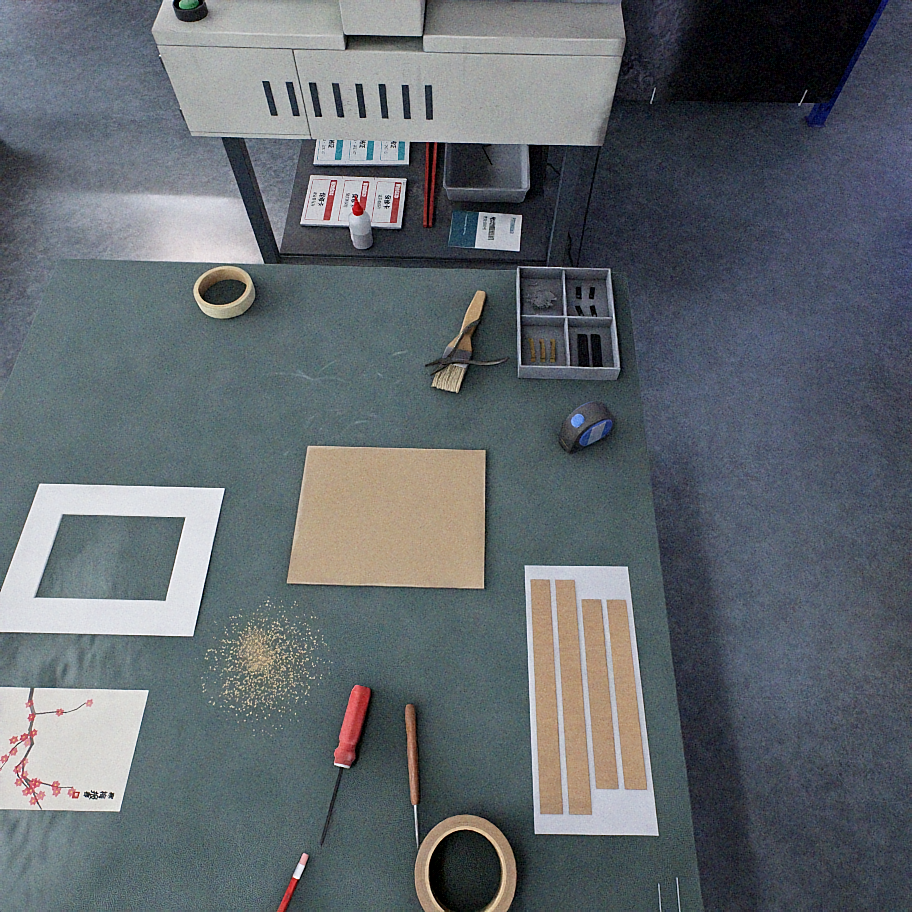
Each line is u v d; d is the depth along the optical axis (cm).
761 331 217.9
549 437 99.3
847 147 260.1
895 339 216.6
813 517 187.2
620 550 91.1
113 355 105.9
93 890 72.6
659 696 82.2
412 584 88.4
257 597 87.7
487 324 109.3
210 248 233.6
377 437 99.2
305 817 75.9
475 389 103.3
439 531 91.9
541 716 80.9
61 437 98.8
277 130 158.7
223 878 73.2
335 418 100.7
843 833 151.2
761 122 267.0
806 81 249.6
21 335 215.3
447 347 105.4
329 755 78.9
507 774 78.1
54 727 80.2
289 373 104.5
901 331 218.1
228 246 234.1
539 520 93.1
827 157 257.4
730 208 244.3
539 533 92.2
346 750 77.0
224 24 141.0
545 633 85.6
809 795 154.7
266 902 72.2
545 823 75.7
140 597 87.7
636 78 250.0
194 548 90.7
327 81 148.0
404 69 145.2
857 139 262.3
